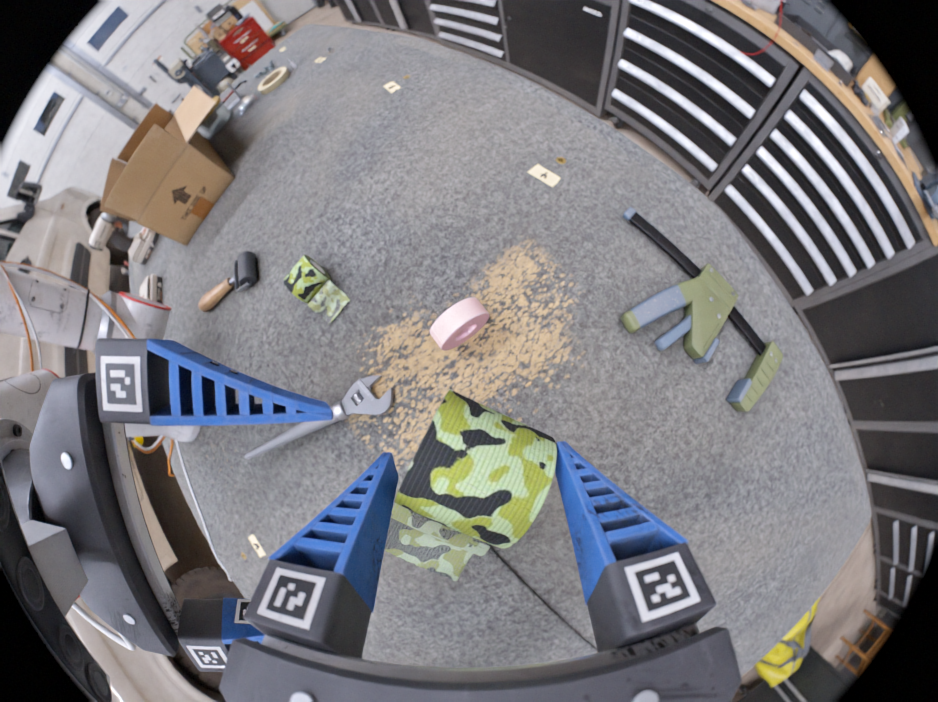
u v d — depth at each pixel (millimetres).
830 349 769
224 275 514
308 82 571
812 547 246
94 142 1340
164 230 481
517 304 400
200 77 1150
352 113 508
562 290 391
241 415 82
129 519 57
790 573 251
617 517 80
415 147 462
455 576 151
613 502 87
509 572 354
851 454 248
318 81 561
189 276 546
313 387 440
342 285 450
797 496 278
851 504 228
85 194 1182
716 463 324
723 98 585
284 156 528
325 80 555
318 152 506
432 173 448
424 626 360
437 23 1253
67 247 933
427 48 507
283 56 653
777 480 294
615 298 378
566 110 422
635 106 956
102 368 51
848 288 546
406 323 424
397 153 467
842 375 722
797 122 384
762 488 299
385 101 496
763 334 327
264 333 471
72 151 1080
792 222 671
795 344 311
